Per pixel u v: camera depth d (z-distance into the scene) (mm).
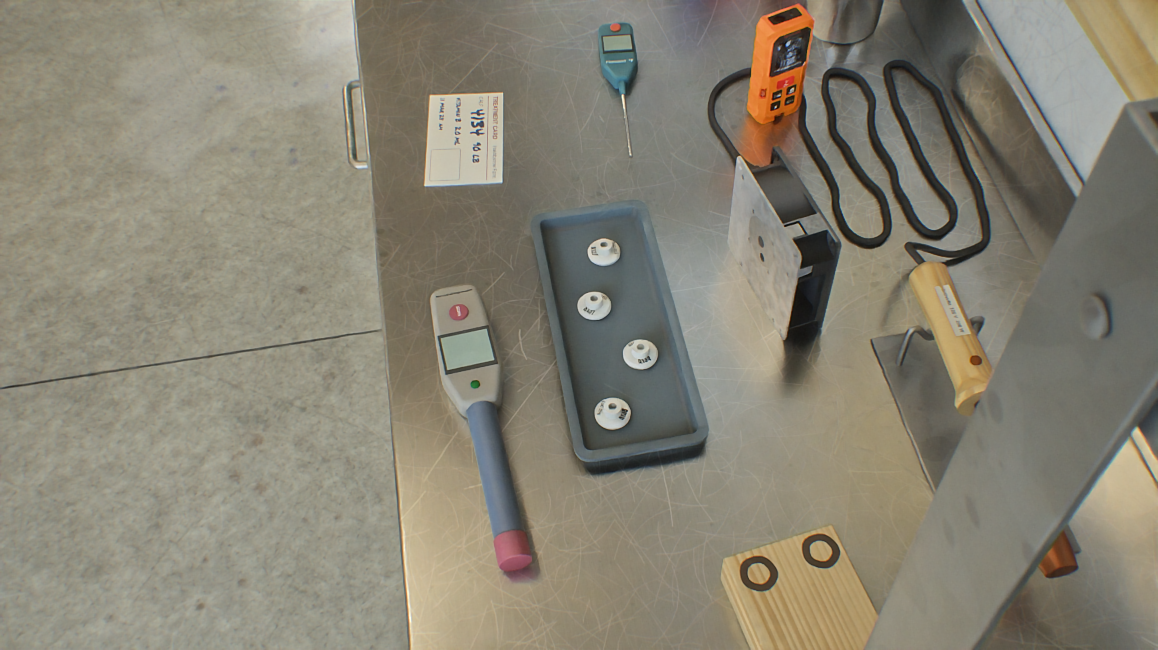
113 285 2208
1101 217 195
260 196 2337
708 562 884
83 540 1895
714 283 1045
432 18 1273
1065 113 989
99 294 2196
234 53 2593
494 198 1114
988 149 1108
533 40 1248
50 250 2263
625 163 1137
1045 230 1023
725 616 858
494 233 1087
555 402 973
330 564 1857
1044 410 226
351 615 1805
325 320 2148
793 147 1144
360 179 2359
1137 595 863
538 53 1236
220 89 2525
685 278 1049
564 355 982
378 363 2087
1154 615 854
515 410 969
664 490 921
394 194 1120
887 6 1265
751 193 969
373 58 1236
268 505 1923
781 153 973
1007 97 1055
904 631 336
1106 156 190
